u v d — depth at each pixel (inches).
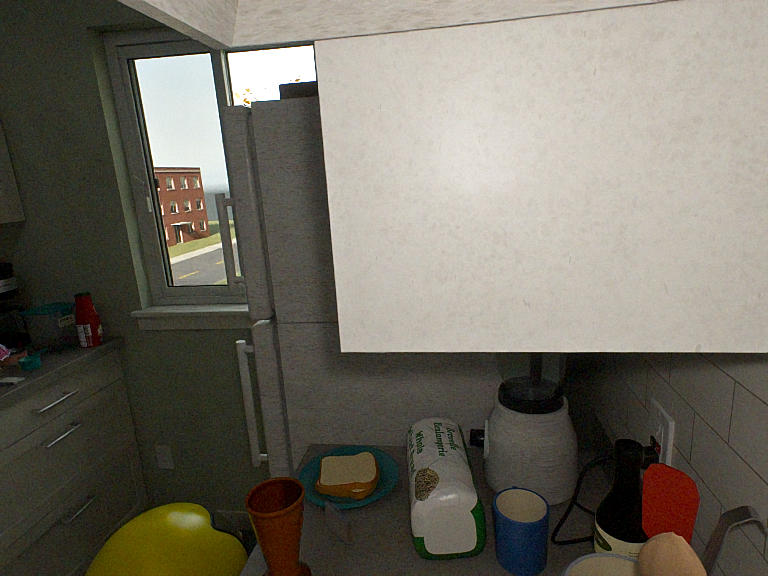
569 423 34.12
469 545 29.34
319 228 39.39
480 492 35.85
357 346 15.28
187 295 79.54
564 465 33.23
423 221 14.02
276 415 44.29
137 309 77.68
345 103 13.52
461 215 13.82
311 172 38.36
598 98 12.61
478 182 13.53
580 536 31.22
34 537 64.05
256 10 12.98
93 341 73.90
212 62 69.80
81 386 71.80
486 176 13.47
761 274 13.11
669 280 13.47
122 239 75.02
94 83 69.61
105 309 78.48
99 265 76.67
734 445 20.48
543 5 12.02
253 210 39.85
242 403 79.27
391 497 35.85
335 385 42.70
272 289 41.80
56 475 67.76
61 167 73.48
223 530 46.29
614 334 14.05
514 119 13.01
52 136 72.47
